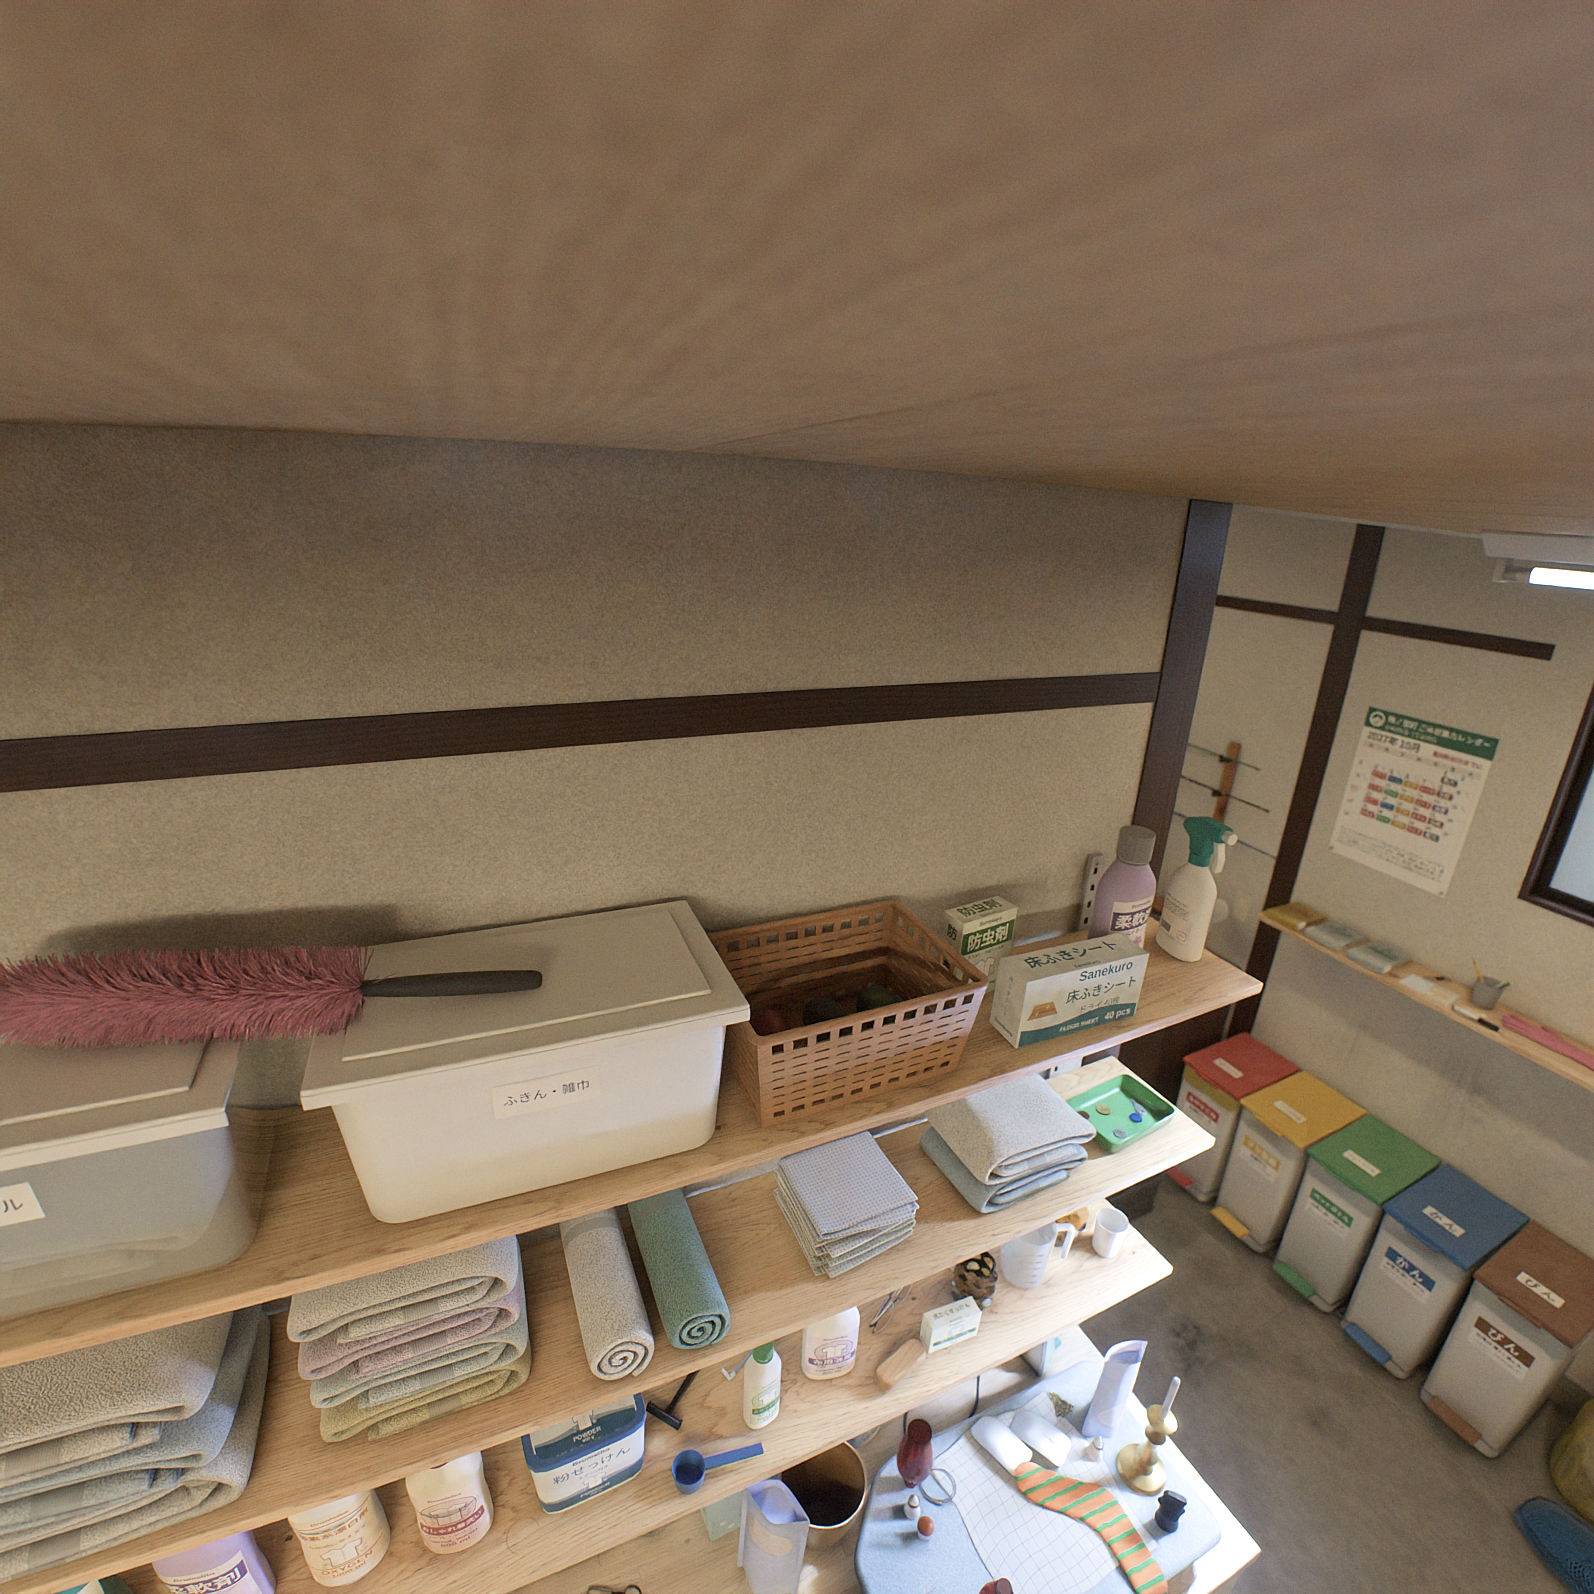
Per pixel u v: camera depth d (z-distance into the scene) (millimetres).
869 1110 891
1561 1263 2055
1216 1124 2860
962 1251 1059
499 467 746
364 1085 624
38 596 618
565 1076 713
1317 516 1373
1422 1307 2187
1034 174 129
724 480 845
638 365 329
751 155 128
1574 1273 2022
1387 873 2604
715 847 982
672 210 154
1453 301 172
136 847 707
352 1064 640
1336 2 79
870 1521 1211
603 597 829
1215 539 1187
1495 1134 2331
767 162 130
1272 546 2888
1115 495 1081
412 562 739
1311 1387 2263
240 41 94
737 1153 819
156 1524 671
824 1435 1086
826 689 976
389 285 210
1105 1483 1270
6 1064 591
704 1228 1078
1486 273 152
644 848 941
